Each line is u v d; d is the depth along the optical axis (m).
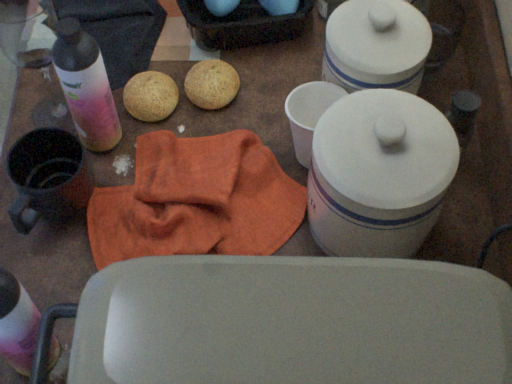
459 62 1.062
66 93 0.886
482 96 0.974
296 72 1.055
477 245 0.915
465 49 1.056
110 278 0.519
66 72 0.845
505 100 0.902
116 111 0.959
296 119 0.955
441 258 0.907
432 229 0.875
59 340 0.858
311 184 0.839
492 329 0.496
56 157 0.950
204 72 1.009
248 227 0.919
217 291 0.511
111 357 0.488
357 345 0.491
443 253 0.910
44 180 0.957
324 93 0.940
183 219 0.911
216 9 1.071
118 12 1.094
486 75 0.957
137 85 0.999
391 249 0.841
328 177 0.783
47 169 0.954
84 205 0.918
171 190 0.917
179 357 0.488
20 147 0.899
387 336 0.494
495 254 0.909
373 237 0.817
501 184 0.897
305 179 0.965
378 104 0.821
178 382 0.479
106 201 0.946
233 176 0.930
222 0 1.064
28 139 0.902
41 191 0.856
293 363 0.485
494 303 0.505
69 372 0.502
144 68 1.058
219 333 0.496
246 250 0.897
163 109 0.995
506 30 0.946
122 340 0.494
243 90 1.039
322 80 0.977
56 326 0.866
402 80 0.907
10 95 2.192
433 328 0.497
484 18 0.972
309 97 0.945
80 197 0.900
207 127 1.008
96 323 0.503
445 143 0.798
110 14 1.095
